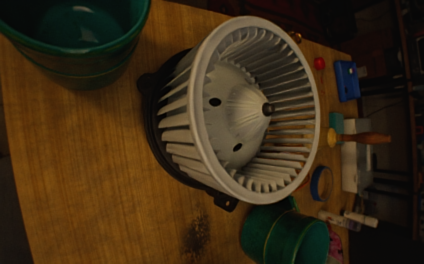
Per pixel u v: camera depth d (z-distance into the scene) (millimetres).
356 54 1948
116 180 206
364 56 1881
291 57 184
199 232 259
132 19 164
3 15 99
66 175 179
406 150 2047
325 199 428
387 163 2239
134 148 218
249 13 1387
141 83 183
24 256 328
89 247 185
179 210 245
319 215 437
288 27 1668
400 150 2102
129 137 216
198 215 260
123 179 210
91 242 187
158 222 229
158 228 228
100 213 194
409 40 1557
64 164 178
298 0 1805
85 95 192
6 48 154
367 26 2227
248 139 174
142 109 225
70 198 179
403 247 422
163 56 242
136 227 214
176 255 239
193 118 109
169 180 240
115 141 207
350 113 576
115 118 208
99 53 111
